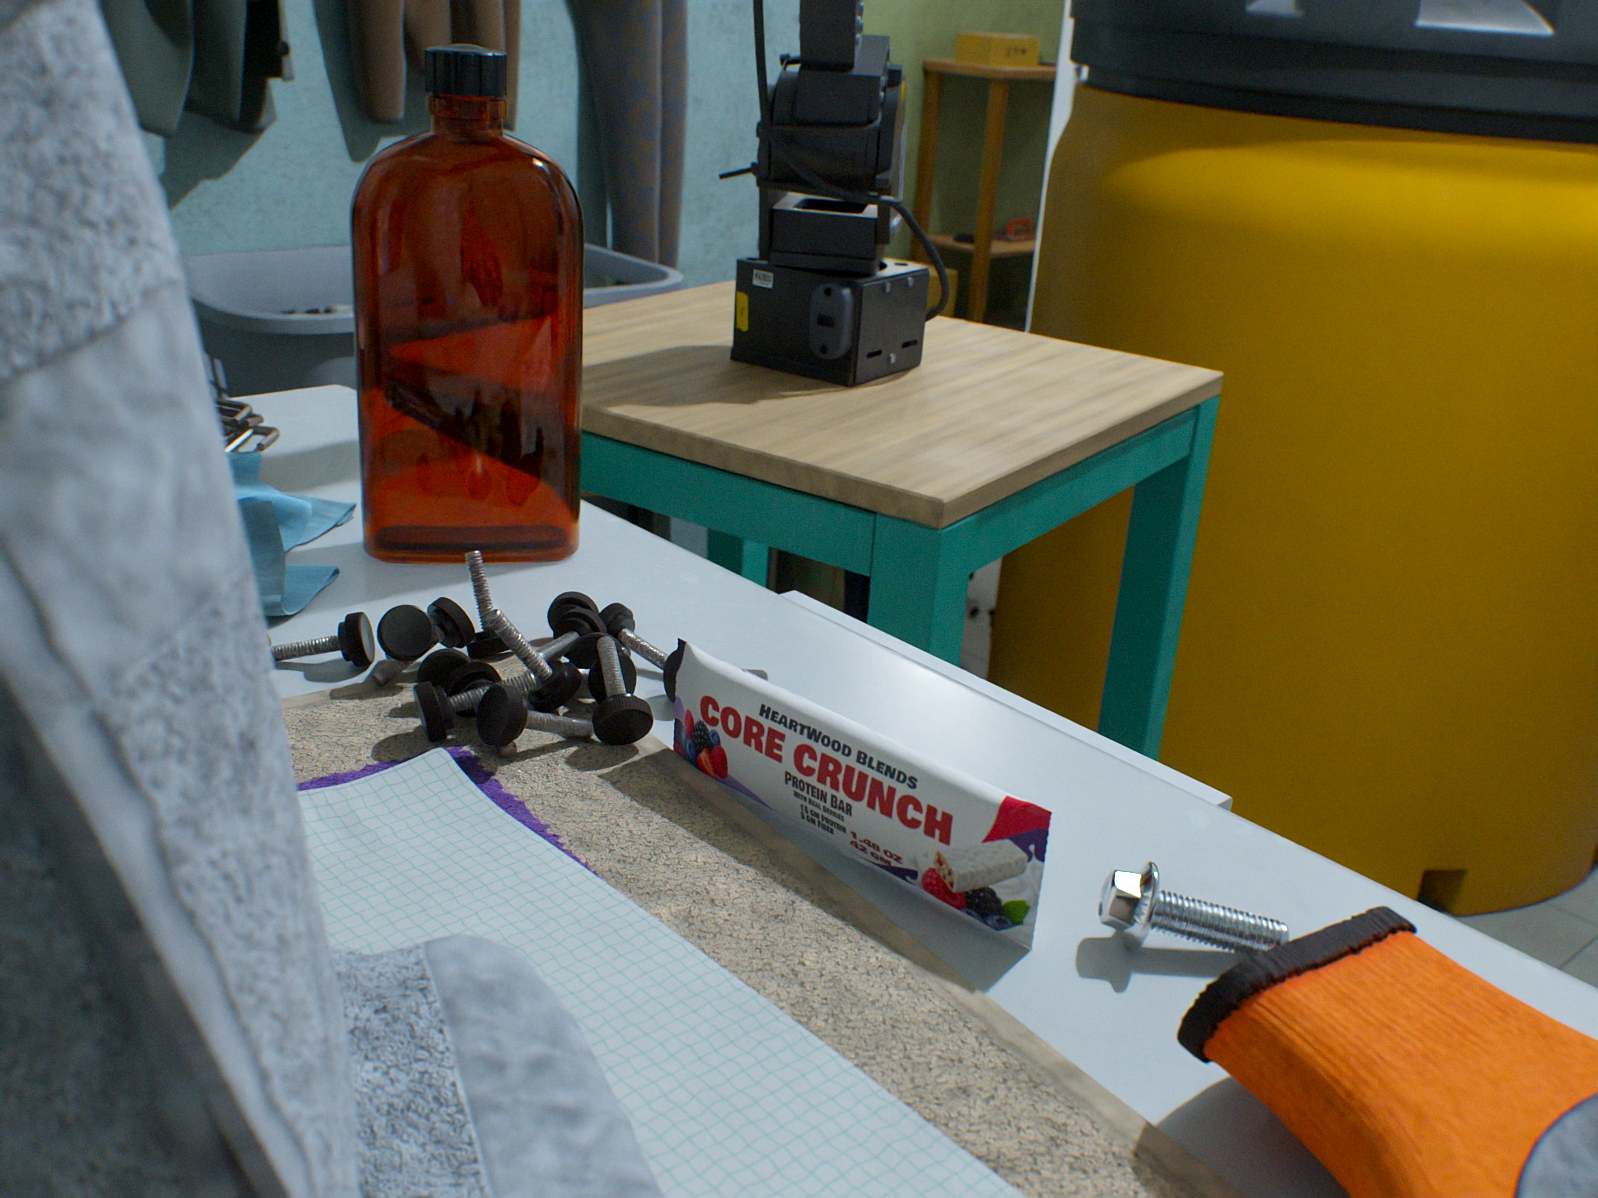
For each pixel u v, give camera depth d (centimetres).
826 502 82.3
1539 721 195.2
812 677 59.5
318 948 25.1
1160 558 111.4
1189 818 51.2
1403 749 194.5
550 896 43.7
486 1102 33.4
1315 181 176.6
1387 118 173.2
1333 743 195.7
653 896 44.1
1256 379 185.3
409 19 198.1
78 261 19.8
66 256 19.6
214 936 20.9
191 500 21.3
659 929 42.5
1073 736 56.8
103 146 20.4
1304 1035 34.5
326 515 71.4
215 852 21.2
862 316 96.4
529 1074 34.0
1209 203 183.9
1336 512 185.8
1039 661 222.4
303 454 80.8
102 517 19.7
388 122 202.0
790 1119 35.9
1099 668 211.1
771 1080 37.1
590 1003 39.3
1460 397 177.8
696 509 87.5
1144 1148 35.8
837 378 98.1
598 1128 33.0
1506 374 176.4
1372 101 171.1
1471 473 180.9
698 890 44.6
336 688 55.0
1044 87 539.7
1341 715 194.2
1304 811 199.9
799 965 41.5
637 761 51.5
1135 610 113.7
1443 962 37.2
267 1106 21.6
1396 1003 35.5
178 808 20.5
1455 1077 33.4
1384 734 194.0
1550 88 165.8
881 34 481.4
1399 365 177.9
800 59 90.0
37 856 21.3
